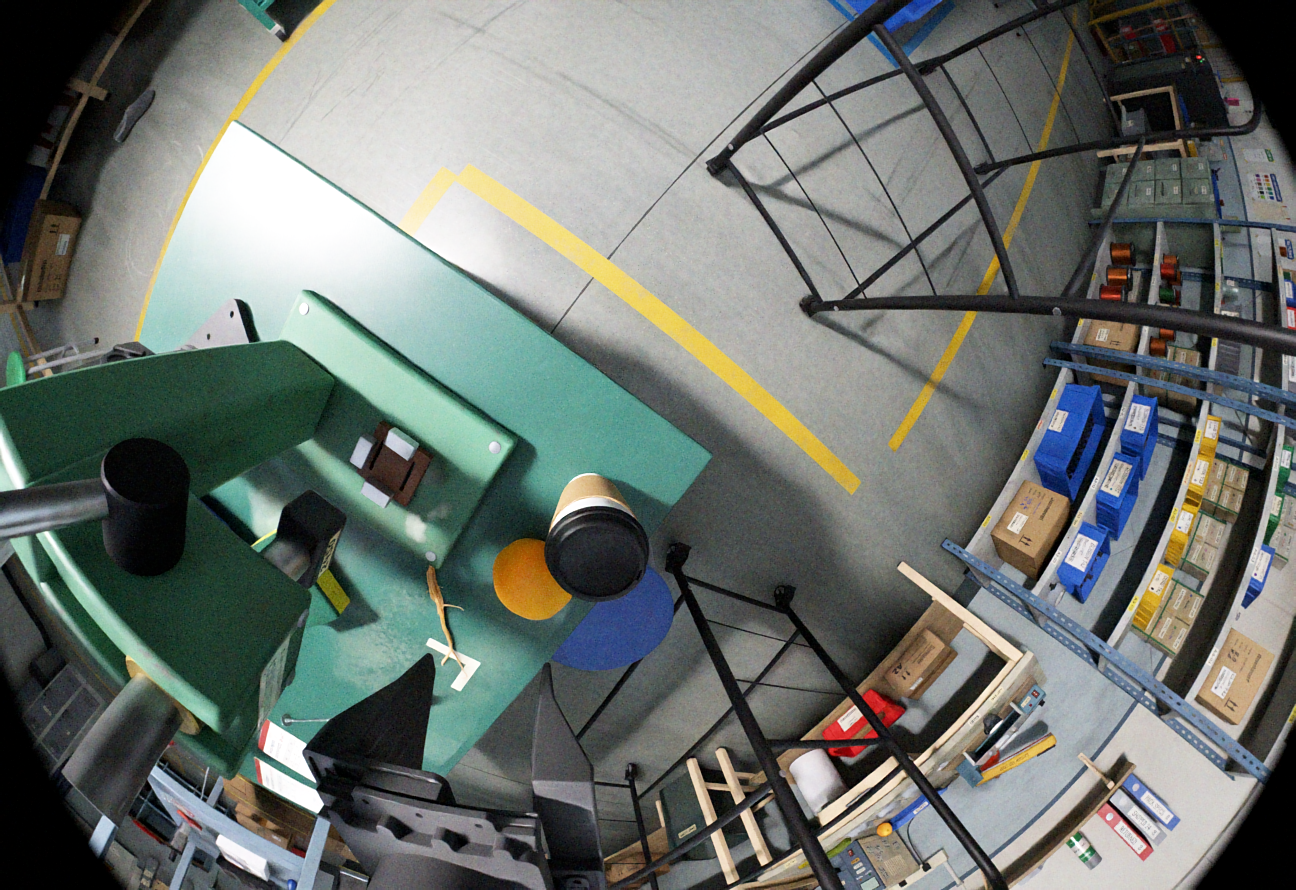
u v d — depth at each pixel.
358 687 0.336
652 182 0.932
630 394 0.316
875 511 1.401
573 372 0.301
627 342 1.042
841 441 1.274
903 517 1.452
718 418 1.156
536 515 0.326
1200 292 0.772
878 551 1.469
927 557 1.574
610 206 0.930
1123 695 0.683
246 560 0.089
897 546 1.492
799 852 0.971
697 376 1.108
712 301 1.058
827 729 1.486
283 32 0.452
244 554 0.090
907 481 1.402
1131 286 1.161
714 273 1.037
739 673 1.492
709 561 1.288
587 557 0.230
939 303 0.596
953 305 0.566
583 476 0.305
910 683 1.328
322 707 0.333
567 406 0.307
